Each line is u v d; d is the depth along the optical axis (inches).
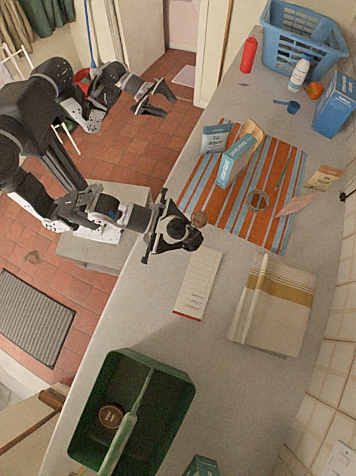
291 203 21.24
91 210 16.44
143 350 20.52
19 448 21.12
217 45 53.89
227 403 18.74
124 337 20.91
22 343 51.37
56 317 54.27
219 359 20.26
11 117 15.31
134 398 18.79
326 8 31.77
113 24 56.47
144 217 17.97
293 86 32.08
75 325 54.07
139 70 83.25
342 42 27.02
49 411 34.84
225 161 21.87
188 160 27.62
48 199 21.30
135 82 20.78
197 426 17.95
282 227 24.66
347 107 23.65
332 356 17.70
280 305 20.46
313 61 29.31
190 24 80.80
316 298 22.09
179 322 21.47
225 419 18.17
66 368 50.13
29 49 47.66
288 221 24.91
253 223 24.78
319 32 35.31
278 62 32.87
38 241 61.47
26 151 18.97
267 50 31.75
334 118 26.31
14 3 34.22
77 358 51.16
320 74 31.44
